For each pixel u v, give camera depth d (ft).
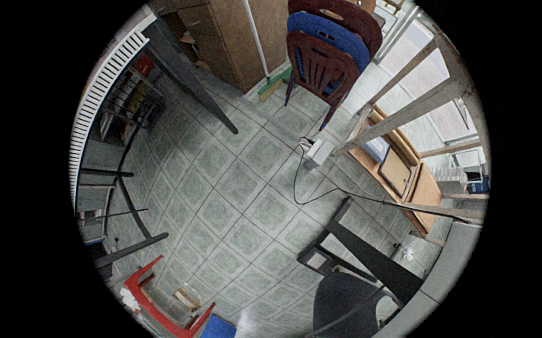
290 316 2.255
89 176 1.348
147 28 0.284
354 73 0.998
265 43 2.074
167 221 2.629
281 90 3.072
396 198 2.075
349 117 2.985
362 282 1.420
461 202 2.558
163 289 2.233
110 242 2.311
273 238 2.627
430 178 2.011
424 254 2.376
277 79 2.774
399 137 2.028
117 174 2.064
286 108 3.000
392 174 2.106
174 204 2.698
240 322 2.177
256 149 2.872
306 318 2.229
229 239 2.613
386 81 3.226
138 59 1.743
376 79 3.214
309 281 2.458
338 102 1.796
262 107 3.005
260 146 2.880
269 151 2.866
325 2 0.460
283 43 2.453
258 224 2.668
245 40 1.669
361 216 2.672
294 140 2.897
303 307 2.314
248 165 2.828
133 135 2.980
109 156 2.057
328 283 1.605
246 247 2.593
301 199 2.738
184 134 2.936
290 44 1.156
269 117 2.947
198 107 3.035
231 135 2.916
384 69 3.323
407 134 2.958
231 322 2.161
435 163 2.838
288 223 2.675
